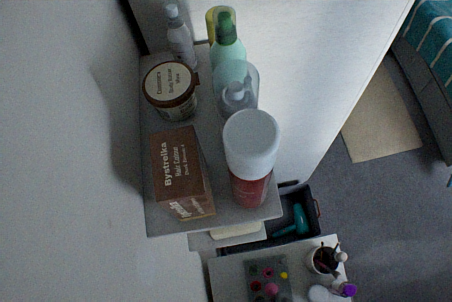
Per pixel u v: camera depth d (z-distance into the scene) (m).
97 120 0.299
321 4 0.483
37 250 0.162
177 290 0.507
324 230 1.604
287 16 0.505
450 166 1.604
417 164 1.707
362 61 0.664
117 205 0.318
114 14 0.399
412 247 1.520
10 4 0.158
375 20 0.532
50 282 0.167
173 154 0.307
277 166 1.313
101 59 0.331
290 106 0.827
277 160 1.238
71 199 0.220
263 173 0.266
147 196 0.421
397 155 1.739
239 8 0.473
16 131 0.161
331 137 1.097
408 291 1.429
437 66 1.504
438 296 1.396
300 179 1.593
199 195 0.296
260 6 0.475
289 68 0.658
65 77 0.236
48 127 0.201
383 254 1.523
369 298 1.440
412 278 1.454
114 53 0.383
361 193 1.667
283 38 0.561
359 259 1.526
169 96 0.401
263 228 0.716
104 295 0.237
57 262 0.181
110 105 0.346
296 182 1.638
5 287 0.126
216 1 0.451
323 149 1.208
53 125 0.209
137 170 0.418
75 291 0.194
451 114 1.505
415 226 1.564
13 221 0.146
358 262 1.521
